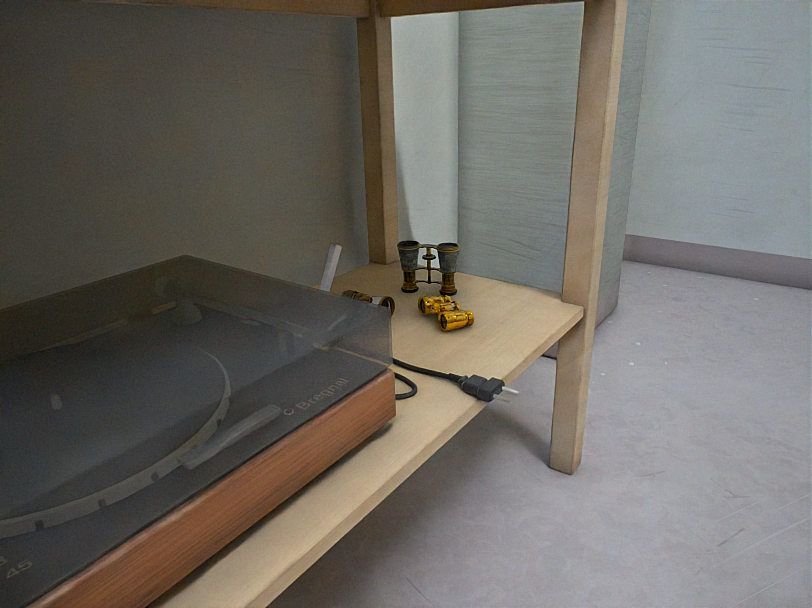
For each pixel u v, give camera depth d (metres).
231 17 0.793
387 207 1.028
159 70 0.727
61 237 0.674
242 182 0.862
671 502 0.906
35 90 0.623
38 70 0.622
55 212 0.663
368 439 0.570
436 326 0.808
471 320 0.795
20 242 0.641
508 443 1.057
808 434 1.058
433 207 1.283
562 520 0.877
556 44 1.118
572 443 0.946
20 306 0.654
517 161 1.241
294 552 0.440
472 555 0.820
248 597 0.404
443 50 1.196
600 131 0.765
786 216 1.673
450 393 0.644
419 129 1.185
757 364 1.300
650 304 1.629
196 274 0.830
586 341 0.882
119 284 0.741
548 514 0.890
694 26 1.658
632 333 1.462
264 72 0.854
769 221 1.702
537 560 0.809
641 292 1.713
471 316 0.795
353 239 1.089
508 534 0.854
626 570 0.789
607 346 1.400
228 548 0.445
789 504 0.896
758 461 0.992
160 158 0.752
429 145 1.224
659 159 1.823
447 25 1.190
